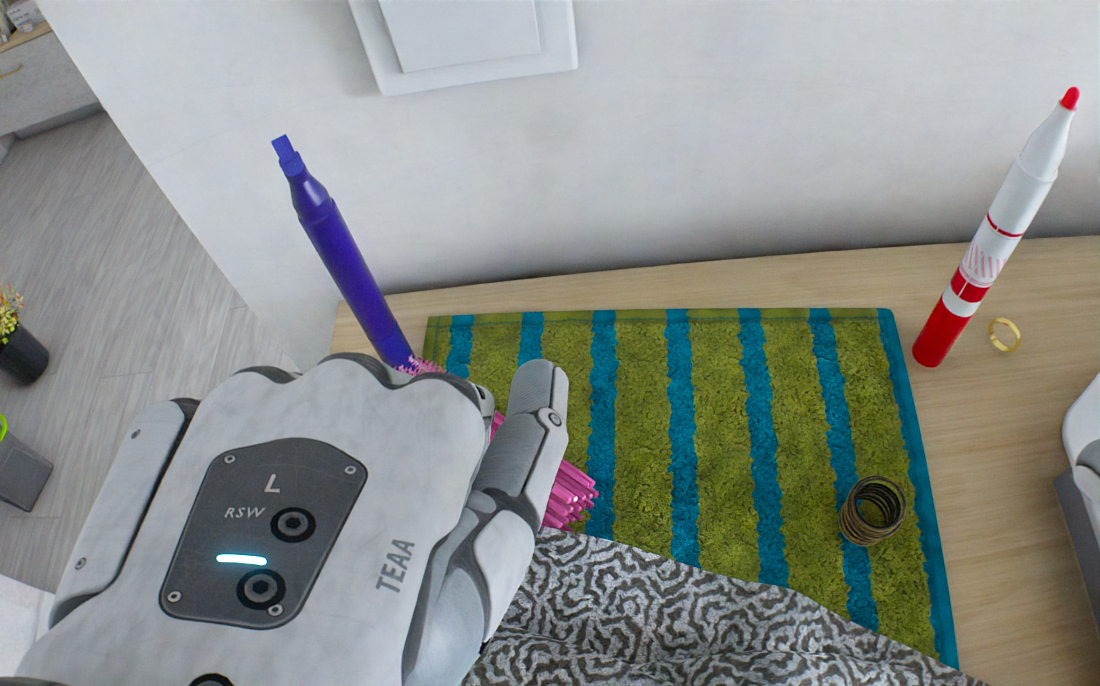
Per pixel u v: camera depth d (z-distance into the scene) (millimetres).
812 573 246
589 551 249
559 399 178
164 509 99
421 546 101
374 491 107
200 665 74
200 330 1575
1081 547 230
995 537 245
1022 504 251
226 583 86
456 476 118
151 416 120
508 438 157
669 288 333
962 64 247
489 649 224
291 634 81
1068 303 302
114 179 2017
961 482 261
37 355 1536
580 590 248
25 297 1759
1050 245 323
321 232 228
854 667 206
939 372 291
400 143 281
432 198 311
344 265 245
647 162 298
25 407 1516
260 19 222
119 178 2014
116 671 71
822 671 202
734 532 260
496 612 112
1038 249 322
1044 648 217
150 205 1895
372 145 281
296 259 341
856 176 307
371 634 85
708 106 271
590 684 203
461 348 322
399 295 351
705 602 242
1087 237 323
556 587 250
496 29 222
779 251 355
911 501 256
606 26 237
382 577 93
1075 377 279
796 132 283
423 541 102
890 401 282
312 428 118
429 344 326
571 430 293
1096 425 229
